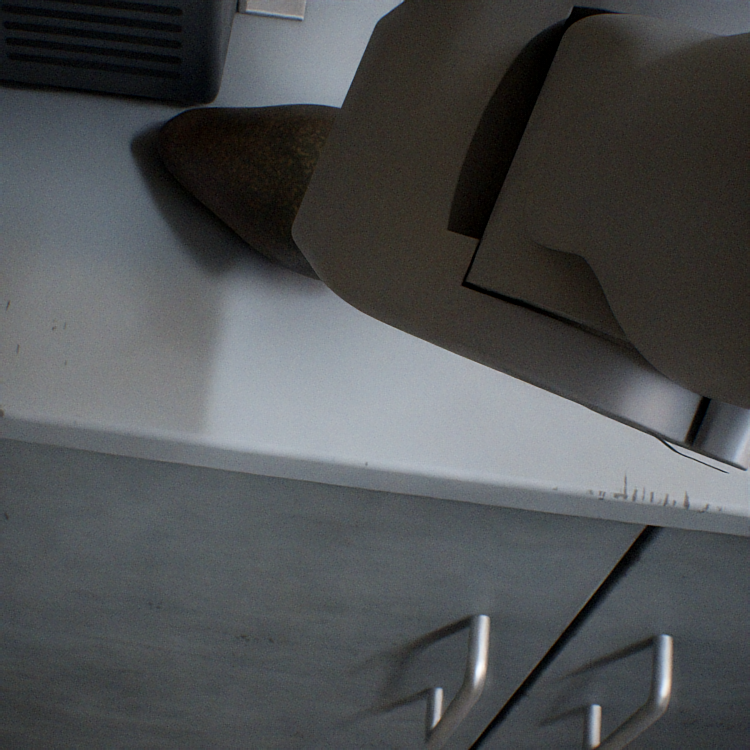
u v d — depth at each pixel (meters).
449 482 0.541
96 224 0.567
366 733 0.956
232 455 0.538
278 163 0.512
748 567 0.632
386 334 0.559
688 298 0.214
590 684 0.810
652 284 0.225
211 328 0.552
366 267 0.303
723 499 0.544
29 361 0.537
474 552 0.643
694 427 0.276
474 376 0.555
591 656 0.763
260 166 0.517
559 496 0.543
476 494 0.548
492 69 0.292
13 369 0.535
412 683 0.838
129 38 0.550
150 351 0.545
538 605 0.698
